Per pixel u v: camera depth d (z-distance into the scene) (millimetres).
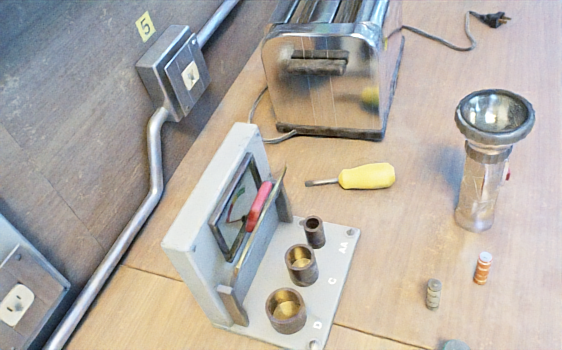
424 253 567
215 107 831
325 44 605
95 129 575
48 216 529
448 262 553
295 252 552
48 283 487
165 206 698
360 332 516
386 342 503
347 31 589
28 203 502
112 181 616
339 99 666
